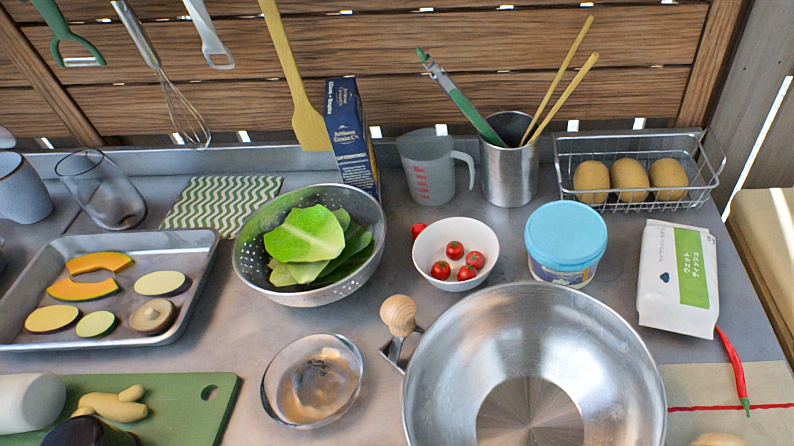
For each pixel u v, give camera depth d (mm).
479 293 592
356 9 734
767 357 648
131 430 594
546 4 780
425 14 741
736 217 906
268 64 796
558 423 593
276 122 878
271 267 725
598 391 597
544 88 838
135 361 670
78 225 847
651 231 742
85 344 644
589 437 577
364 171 763
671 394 617
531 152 773
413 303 594
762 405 604
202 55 783
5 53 774
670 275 682
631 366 567
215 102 846
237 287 749
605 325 588
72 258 790
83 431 518
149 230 780
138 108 852
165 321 685
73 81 812
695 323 656
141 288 734
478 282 695
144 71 801
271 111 861
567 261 666
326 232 706
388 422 604
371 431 597
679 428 589
